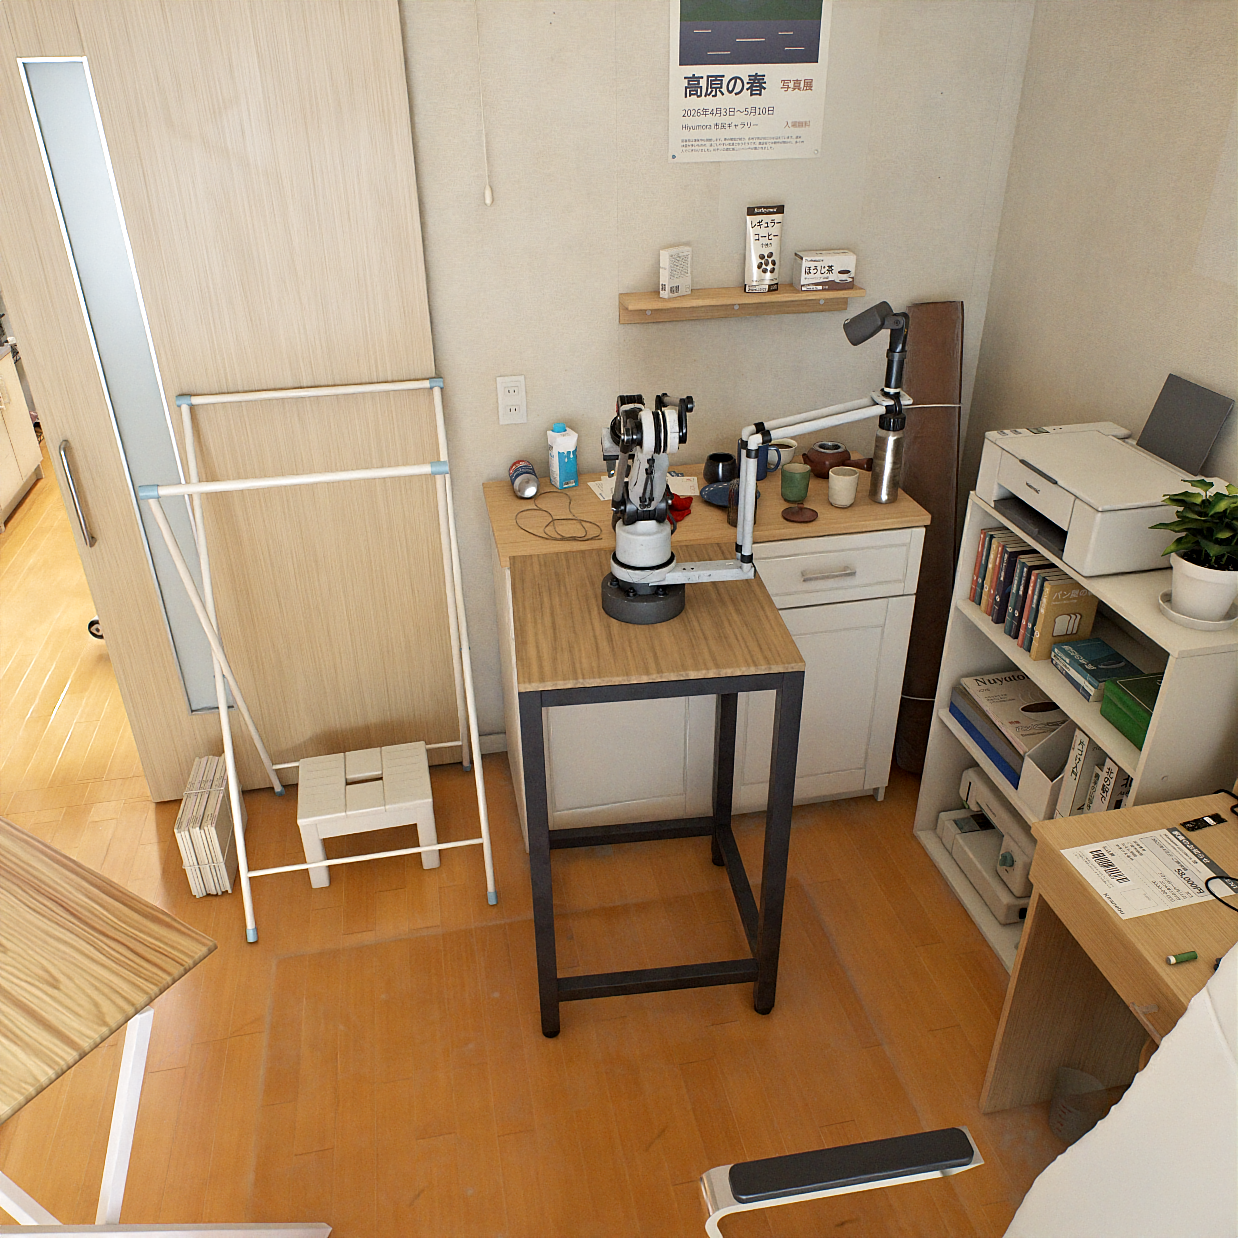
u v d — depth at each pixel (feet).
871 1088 6.744
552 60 7.225
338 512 8.334
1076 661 6.657
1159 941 4.729
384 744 9.492
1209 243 6.288
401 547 8.590
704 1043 7.059
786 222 8.092
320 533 8.389
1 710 10.672
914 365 8.458
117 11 6.471
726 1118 6.570
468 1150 6.402
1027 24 7.743
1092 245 7.349
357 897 8.294
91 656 11.585
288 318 7.547
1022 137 8.017
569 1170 6.282
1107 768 6.261
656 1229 5.966
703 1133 6.482
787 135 7.771
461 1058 6.978
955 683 8.106
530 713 5.774
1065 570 6.328
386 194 7.281
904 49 7.654
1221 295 6.241
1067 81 7.421
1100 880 5.069
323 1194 6.170
